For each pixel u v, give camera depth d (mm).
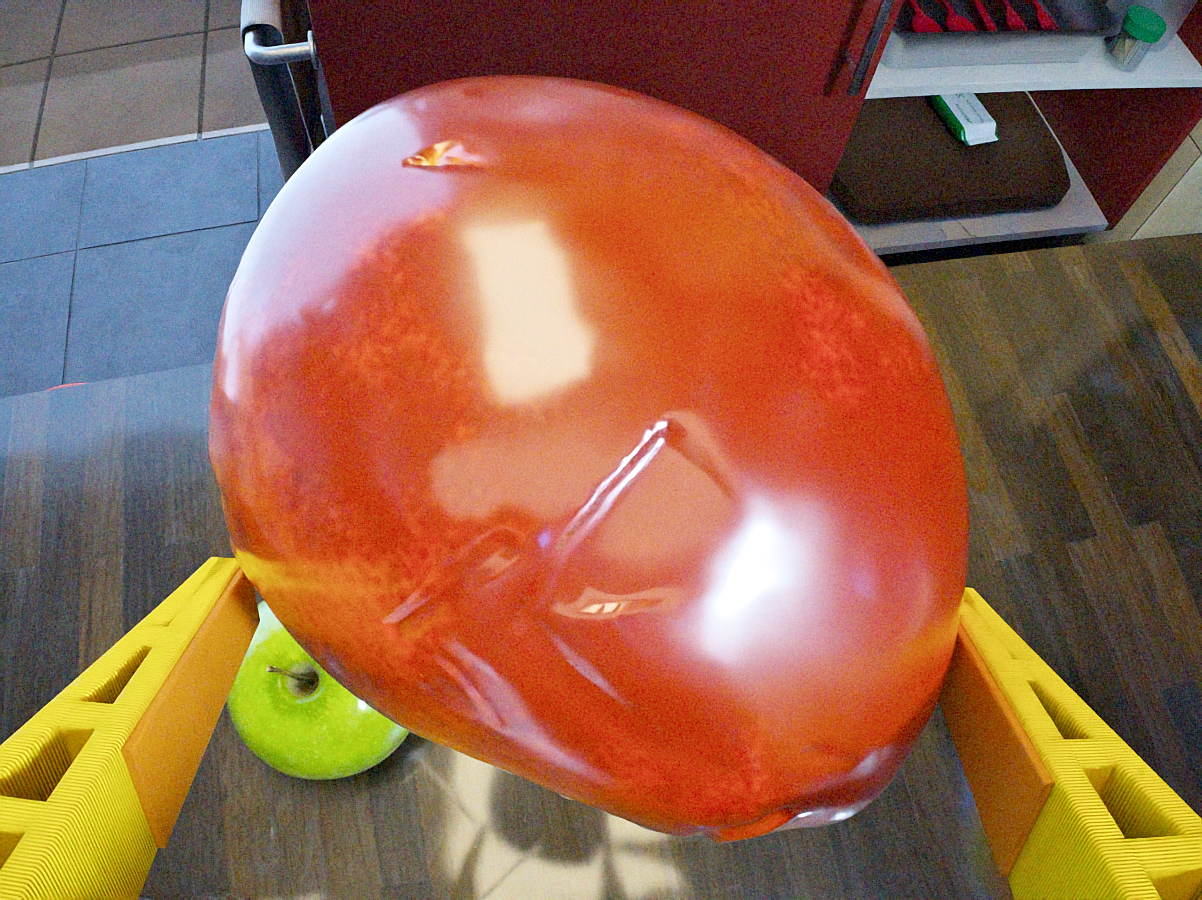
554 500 70
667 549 72
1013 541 410
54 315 1266
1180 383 460
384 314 73
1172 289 491
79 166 1402
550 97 86
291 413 75
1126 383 457
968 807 353
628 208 78
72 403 410
